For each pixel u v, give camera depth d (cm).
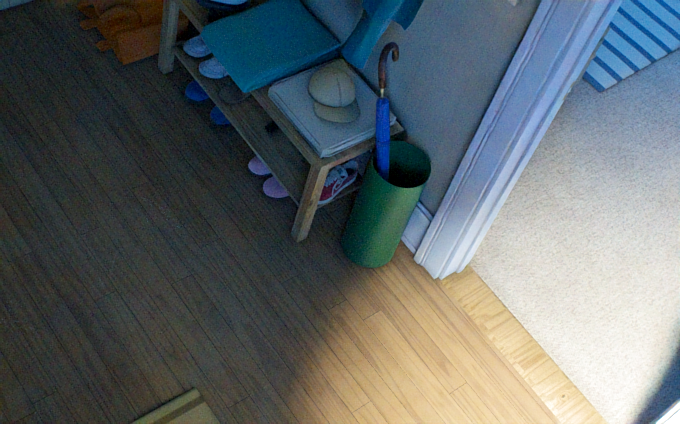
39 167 340.9
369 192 316.7
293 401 307.8
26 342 300.8
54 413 289.2
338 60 332.6
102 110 362.3
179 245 333.8
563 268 363.5
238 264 334.2
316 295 333.4
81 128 355.1
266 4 336.9
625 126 417.7
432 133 318.0
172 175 351.1
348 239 340.3
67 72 369.8
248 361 312.9
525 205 378.4
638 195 394.5
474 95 293.8
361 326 329.7
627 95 430.1
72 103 361.3
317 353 320.0
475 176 305.9
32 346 300.4
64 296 313.0
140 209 339.3
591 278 363.4
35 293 311.4
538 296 353.2
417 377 322.5
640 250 376.9
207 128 367.8
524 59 267.3
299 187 342.1
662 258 376.9
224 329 318.0
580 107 418.9
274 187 351.9
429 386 321.4
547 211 378.9
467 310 342.5
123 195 341.3
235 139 367.4
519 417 321.5
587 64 408.2
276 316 325.1
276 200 354.2
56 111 357.4
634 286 365.5
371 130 316.9
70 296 313.4
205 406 299.6
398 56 298.6
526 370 332.0
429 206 335.8
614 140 411.0
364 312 333.3
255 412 302.9
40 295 311.4
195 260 331.5
